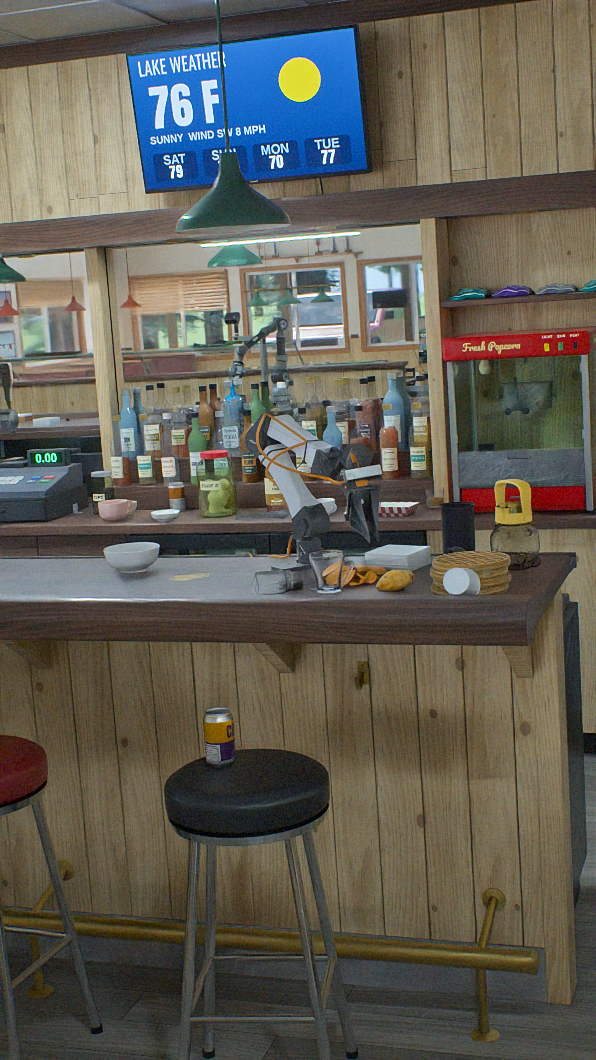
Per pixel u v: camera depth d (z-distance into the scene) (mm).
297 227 5662
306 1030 3499
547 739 3438
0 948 3236
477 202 5423
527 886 3526
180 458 6138
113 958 3925
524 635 2989
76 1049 3483
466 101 5645
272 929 3760
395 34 5686
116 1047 3480
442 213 5478
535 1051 3334
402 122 5736
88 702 3819
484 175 5671
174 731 3755
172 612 3238
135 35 5995
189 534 5660
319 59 5592
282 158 5760
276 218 3783
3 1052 3492
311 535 3715
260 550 5558
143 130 5894
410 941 3438
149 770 3797
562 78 5520
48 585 3698
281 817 2955
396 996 3637
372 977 3694
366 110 5634
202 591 3489
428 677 3515
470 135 5662
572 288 5434
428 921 3623
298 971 3757
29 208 6296
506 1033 3422
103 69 6085
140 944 3891
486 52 5591
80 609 3313
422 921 3628
